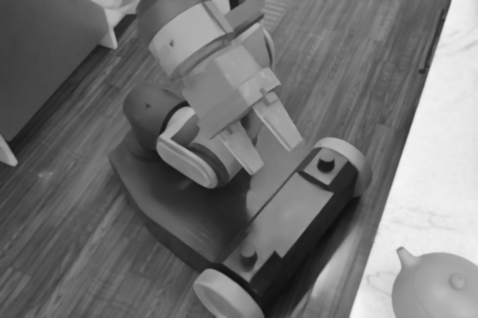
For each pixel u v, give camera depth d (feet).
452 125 2.125
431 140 2.082
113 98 6.492
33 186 5.719
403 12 7.293
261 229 4.562
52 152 6.002
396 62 6.685
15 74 5.441
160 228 4.778
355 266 4.994
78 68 6.835
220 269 4.445
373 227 5.243
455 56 2.372
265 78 1.806
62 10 5.812
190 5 1.834
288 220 4.607
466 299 1.458
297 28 7.173
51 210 5.519
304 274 4.965
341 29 7.124
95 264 5.115
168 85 6.594
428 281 1.504
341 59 6.760
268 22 7.258
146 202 4.867
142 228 5.342
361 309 1.674
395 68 6.619
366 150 5.840
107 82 6.671
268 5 7.491
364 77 6.543
